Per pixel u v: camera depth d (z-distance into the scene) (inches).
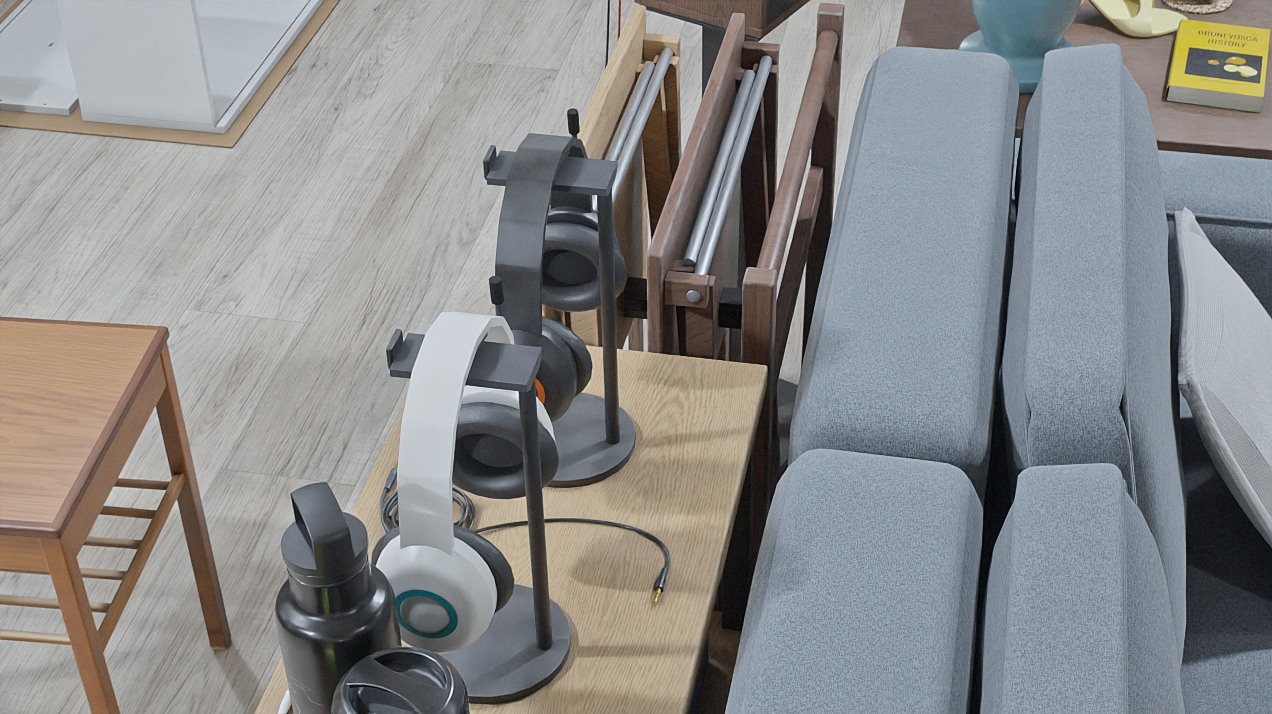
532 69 139.12
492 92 136.44
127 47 129.25
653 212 83.80
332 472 102.73
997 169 67.98
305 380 109.39
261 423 106.27
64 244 121.43
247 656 91.76
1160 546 58.84
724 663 68.48
